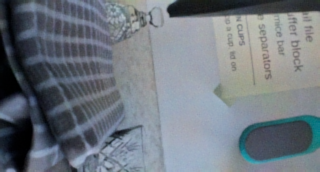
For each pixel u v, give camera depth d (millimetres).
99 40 220
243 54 433
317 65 435
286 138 387
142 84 417
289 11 67
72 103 130
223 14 67
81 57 184
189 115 435
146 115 418
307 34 434
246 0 52
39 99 123
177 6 66
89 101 160
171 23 434
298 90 437
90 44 198
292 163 438
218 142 436
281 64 434
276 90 434
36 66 122
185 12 65
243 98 436
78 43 181
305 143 389
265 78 434
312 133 390
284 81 434
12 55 119
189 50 434
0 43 129
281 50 434
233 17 433
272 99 436
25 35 122
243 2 53
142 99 417
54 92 124
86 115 138
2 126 127
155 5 433
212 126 436
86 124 132
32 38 124
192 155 436
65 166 305
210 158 436
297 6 57
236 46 433
